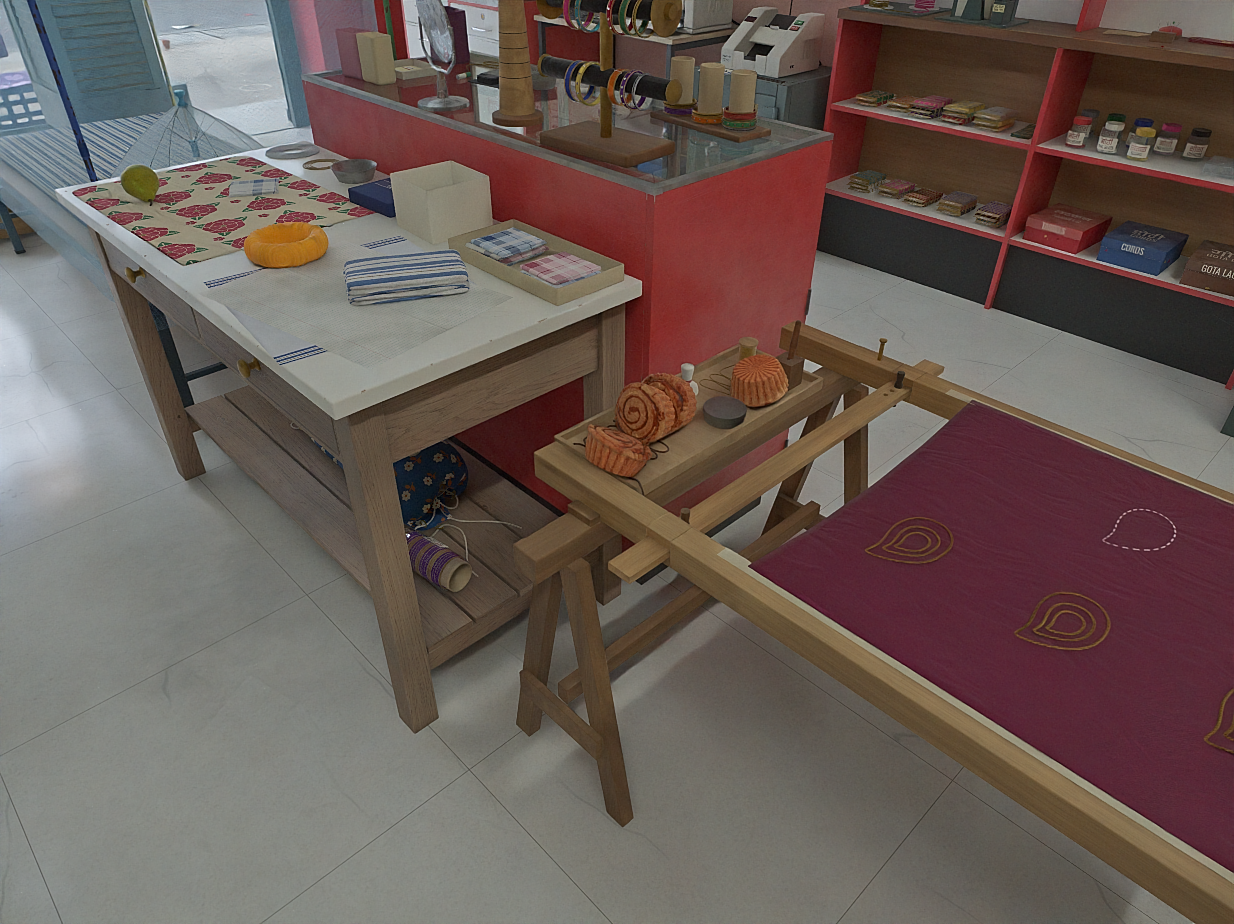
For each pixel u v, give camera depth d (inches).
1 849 54.48
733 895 52.30
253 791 57.96
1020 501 46.58
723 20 138.60
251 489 85.71
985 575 41.76
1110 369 106.95
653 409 50.87
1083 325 113.30
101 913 51.21
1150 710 35.04
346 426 46.31
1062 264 112.11
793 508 71.78
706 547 42.87
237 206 67.36
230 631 69.95
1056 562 42.60
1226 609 39.93
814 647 38.32
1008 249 116.48
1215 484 87.22
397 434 49.19
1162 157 103.78
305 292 54.15
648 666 67.13
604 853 54.47
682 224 56.37
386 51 76.02
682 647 68.77
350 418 45.83
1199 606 40.10
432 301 53.14
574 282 52.82
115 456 90.31
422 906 51.65
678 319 60.53
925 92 126.00
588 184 57.38
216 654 67.92
